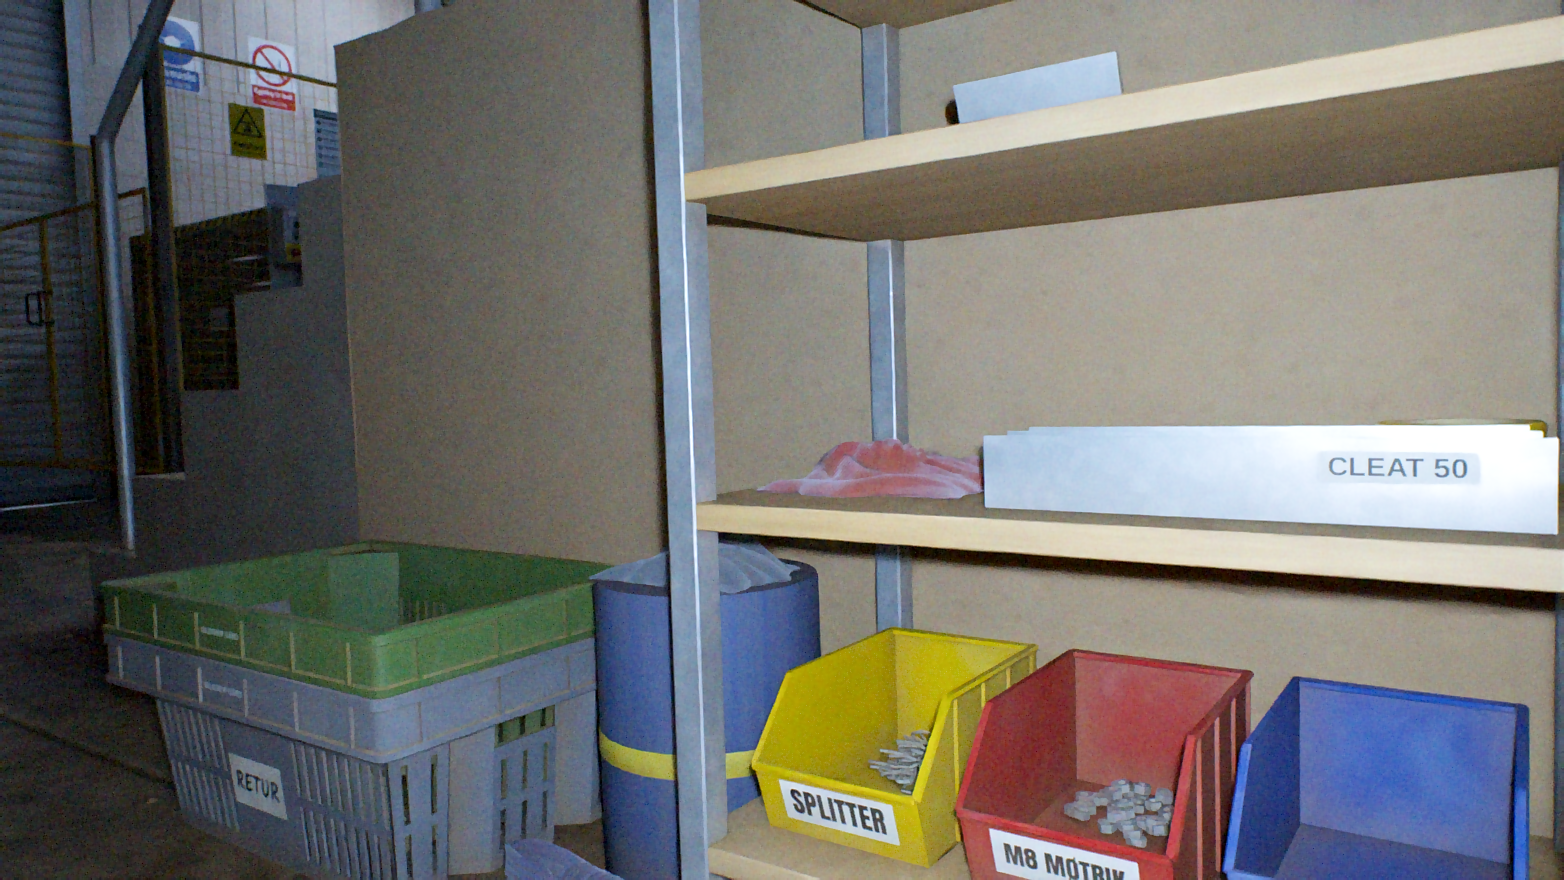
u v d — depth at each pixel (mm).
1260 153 714
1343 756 835
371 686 1026
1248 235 941
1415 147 710
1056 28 1030
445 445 1608
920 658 1048
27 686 2009
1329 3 895
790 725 912
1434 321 866
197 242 5362
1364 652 911
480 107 1515
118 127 2393
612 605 1060
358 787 1087
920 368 1138
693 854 865
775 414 1251
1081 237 1028
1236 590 966
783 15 1210
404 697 1039
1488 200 839
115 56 5922
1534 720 843
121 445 2434
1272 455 644
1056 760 920
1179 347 983
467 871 1174
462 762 1159
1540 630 836
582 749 1288
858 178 758
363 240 1694
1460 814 792
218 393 2116
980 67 1076
